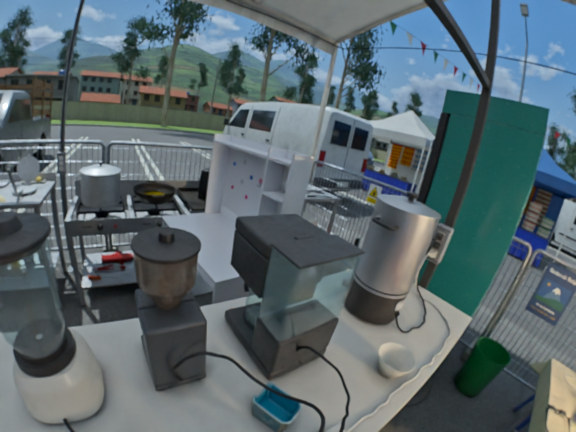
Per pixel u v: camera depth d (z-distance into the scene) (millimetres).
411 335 766
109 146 1864
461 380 1417
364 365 624
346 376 581
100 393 355
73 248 1383
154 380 418
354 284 835
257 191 1557
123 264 1917
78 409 295
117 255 1966
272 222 609
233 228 1687
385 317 783
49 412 258
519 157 961
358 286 813
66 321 1352
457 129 1224
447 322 844
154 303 443
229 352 597
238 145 1556
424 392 1413
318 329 549
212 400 455
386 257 729
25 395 235
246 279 572
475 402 1286
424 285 1097
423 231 679
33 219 276
